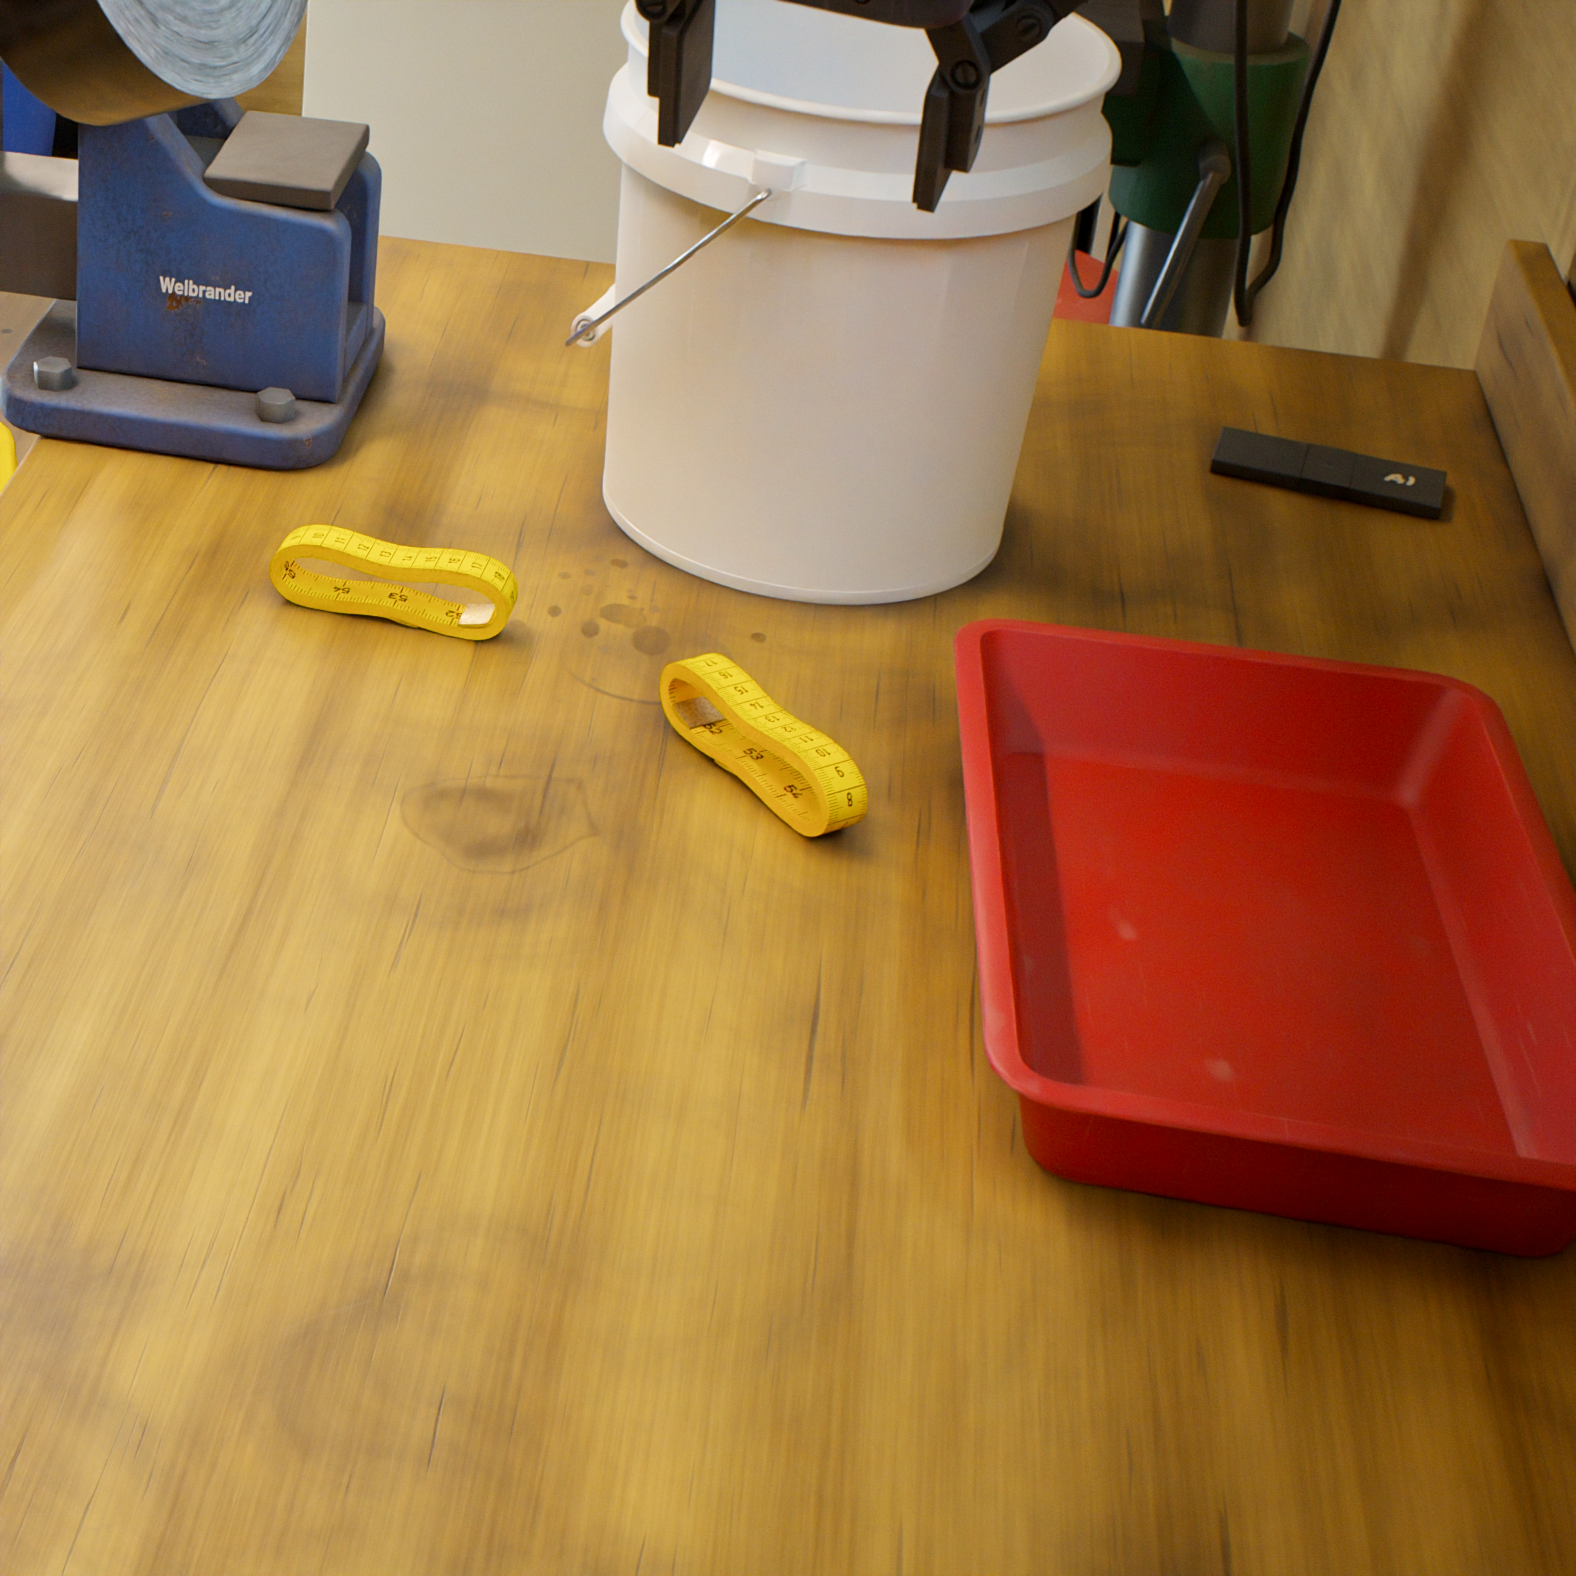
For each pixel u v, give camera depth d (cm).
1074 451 129.9
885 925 97.7
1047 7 78.1
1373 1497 75.4
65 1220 84.4
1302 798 104.4
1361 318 183.9
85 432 129.2
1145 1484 75.7
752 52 124.7
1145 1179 84.9
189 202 126.4
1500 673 112.8
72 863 100.5
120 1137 87.7
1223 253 174.9
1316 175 208.9
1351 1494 75.4
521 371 137.0
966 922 97.9
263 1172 86.3
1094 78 114.7
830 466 114.2
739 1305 81.5
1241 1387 78.8
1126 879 99.8
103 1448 76.5
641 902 98.7
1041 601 117.6
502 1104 89.2
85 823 102.7
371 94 364.6
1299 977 94.9
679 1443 76.8
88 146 126.6
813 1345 80.1
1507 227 147.9
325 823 102.9
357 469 127.7
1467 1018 93.0
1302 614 116.8
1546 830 95.0
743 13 123.8
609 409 123.6
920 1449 76.7
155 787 104.8
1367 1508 75.0
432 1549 73.6
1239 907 98.3
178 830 102.4
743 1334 80.5
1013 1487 75.6
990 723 106.4
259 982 94.6
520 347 139.4
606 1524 74.3
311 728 108.5
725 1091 89.8
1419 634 115.5
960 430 114.1
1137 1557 73.5
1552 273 131.3
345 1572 72.9
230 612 116.3
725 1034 92.3
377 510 124.2
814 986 94.6
